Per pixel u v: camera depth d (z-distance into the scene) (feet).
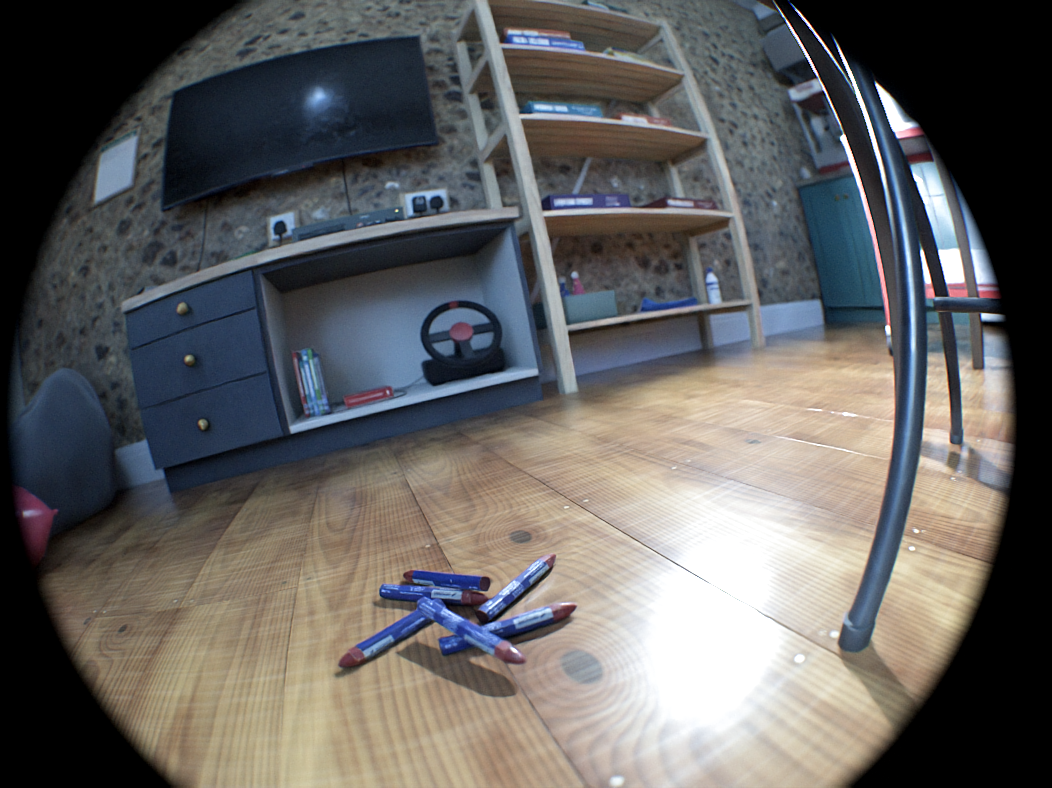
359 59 4.049
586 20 4.363
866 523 1.066
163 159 3.780
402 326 5.027
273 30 3.860
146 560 1.790
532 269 5.637
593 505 1.779
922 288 0.571
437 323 5.150
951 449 1.239
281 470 3.498
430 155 5.006
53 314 3.458
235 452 3.574
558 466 2.355
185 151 3.545
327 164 4.622
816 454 1.699
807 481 1.483
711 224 5.556
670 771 0.543
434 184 5.095
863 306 6.713
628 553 1.353
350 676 0.948
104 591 1.394
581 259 5.825
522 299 4.168
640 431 2.696
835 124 5.691
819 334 5.908
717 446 2.131
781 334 6.685
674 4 5.853
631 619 1.025
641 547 1.371
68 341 3.643
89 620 1.106
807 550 1.067
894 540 0.610
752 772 0.473
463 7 4.701
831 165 6.331
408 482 2.562
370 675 0.951
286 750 0.669
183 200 3.677
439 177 5.093
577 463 2.342
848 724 0.467
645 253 6.131
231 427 3.370
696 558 1.221
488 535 1.692
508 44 3.926
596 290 5.951
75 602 1.239
